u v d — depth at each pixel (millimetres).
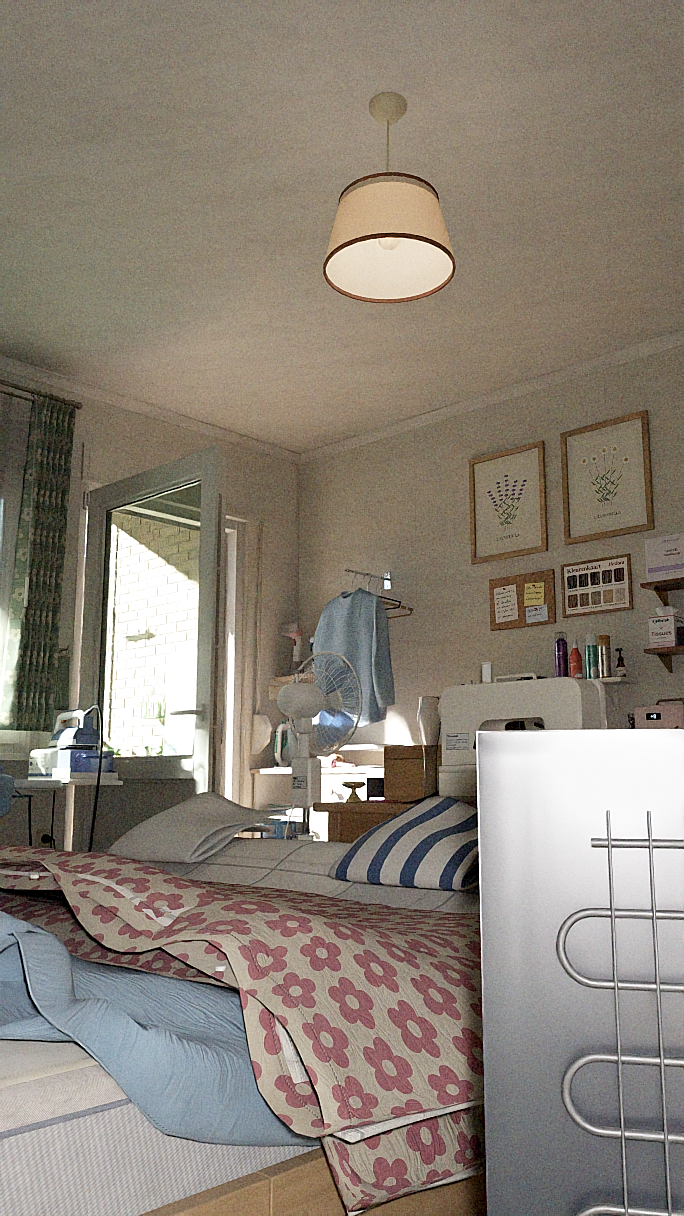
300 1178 1063
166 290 3679
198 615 3844
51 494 4180
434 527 4821
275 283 3626
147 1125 978
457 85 2591
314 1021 991
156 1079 964
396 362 4310
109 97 2639
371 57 2491
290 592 5395
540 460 4414
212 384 4554
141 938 1186
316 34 2414
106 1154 943
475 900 1677
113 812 4135
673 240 3333
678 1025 541
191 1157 1011
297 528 5495
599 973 555
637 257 3441
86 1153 928
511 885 575
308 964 1080
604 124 2744
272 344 4134
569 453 4327
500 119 2724
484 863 581
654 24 2381
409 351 4199
